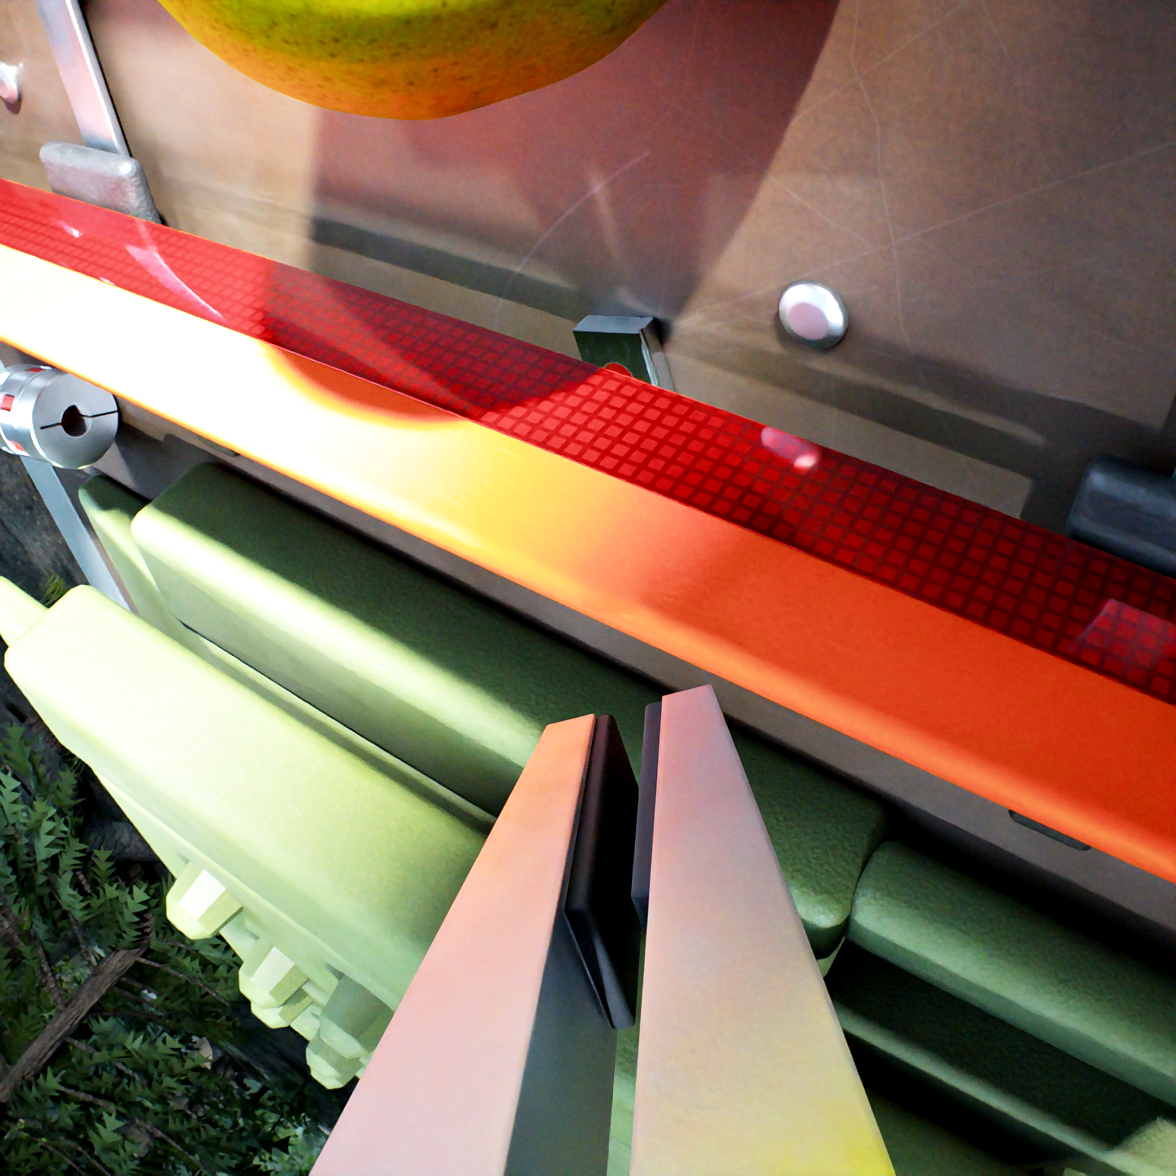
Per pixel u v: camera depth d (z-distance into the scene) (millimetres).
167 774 240
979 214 128
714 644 127
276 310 181
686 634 129
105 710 251
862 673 123
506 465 151
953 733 116
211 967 2821
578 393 160
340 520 284
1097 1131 215
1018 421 145
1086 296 127
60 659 262
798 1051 57
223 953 2611
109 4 192
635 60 141
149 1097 2513
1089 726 116
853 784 230
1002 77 114
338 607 263
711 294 162
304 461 155
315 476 154
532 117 157
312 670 273
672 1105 56
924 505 140
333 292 184
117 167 208
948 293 138
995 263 131
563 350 190
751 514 141
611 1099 78
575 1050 73
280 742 244
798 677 123
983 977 199
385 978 237
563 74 100
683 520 141
